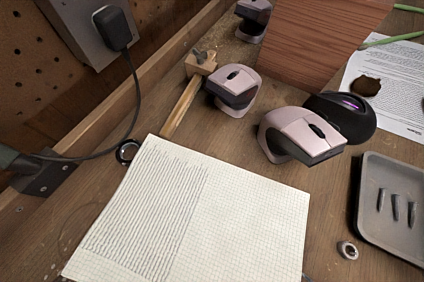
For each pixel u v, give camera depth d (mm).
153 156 294
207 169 288
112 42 215
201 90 365
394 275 228
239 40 441
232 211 259
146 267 228
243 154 301
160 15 373
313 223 253
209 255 234
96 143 301
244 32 431
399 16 485
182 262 231
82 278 219
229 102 263
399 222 253
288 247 238
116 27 209
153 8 320
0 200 223
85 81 297
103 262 228
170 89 366
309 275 226
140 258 233
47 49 214
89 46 213
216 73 271
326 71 314
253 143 311
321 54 298
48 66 222
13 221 239
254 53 419
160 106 346
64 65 237
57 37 217
